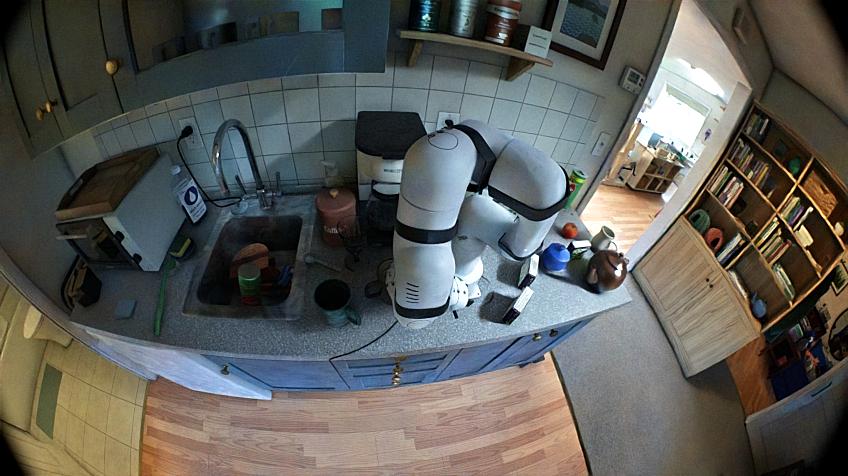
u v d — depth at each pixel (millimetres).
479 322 616
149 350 456
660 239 1773
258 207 789
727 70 1200
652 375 1322
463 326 604
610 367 1393
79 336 432
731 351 881
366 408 1153
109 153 500
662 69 3858
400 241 334
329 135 743
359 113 649
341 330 558
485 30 512
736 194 970
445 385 1293
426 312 350
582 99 750
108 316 390
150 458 567
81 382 578
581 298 695
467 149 268
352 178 879
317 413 1087
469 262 572
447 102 727
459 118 773
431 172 254
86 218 330
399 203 312
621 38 568
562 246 708
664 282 1646
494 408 1213
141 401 772
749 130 758
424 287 314
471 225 494
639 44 575
